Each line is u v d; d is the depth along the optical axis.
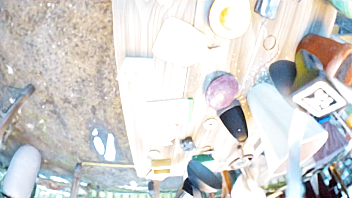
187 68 0.297
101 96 1.236
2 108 1.168
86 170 2.160
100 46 0.962
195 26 0.239
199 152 0.495
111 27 0.889
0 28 0.645
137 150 0.458
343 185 1.129
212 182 0.131
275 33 0.249
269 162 0.223
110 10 0.815
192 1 0.211
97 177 2.354
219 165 0.597
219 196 3.118
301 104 0.051
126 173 2.243
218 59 0.283
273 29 0.243
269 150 0.229
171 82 0.309
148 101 0.334
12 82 0.993
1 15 0.583
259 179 1.066
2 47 0.753
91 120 1.410
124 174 2.268
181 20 0.226
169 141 0.417
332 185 1.371
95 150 1.762
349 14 0.117
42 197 4.489
